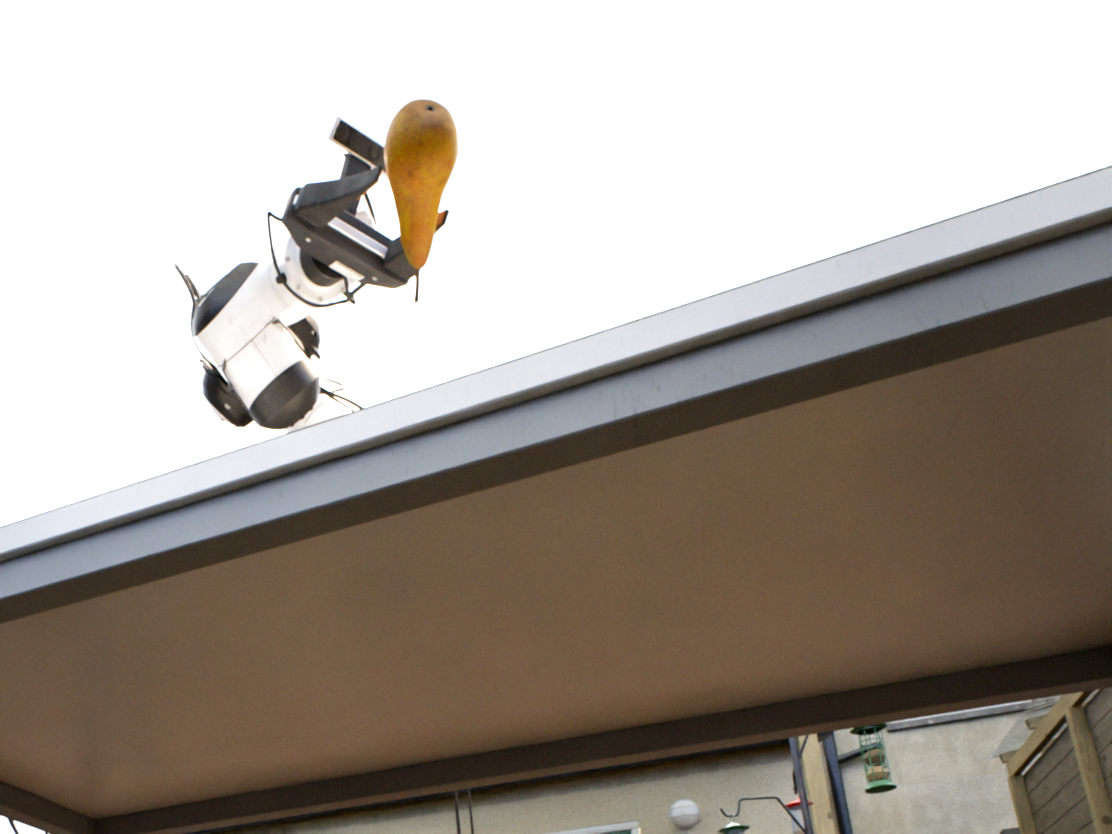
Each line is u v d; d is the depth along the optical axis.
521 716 1.361
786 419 0.772
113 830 1.756
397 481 0.771
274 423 1.265
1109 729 4.957
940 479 0.855
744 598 1.053
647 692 1.293
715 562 0.979
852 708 1.302
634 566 0.981
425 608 1.051
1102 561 1.001
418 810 7.622
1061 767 5.690
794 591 1.041
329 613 1.055
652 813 6.890
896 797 9.280
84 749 1.432
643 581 1.011
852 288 0.648
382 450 0.783
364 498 0.787
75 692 1.234
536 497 0.862
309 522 0.817
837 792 9.384
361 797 1.570
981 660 1.229
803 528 0.924
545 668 1.210
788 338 0.667
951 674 1.263
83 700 1.259
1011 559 0.991
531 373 0.732
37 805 1.630
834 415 0.769
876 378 0.671
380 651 1.149
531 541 0.930
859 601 1.068
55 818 1.670
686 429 0.717
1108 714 4.941
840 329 0.654
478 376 0.750
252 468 0.821
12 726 1.337
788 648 1.177
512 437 0.738
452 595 1.026
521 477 0.766
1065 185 0.607
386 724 1.374
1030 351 0.708
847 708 1.304
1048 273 0.609
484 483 0.772
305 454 0.802
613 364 0.707
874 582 1.028
